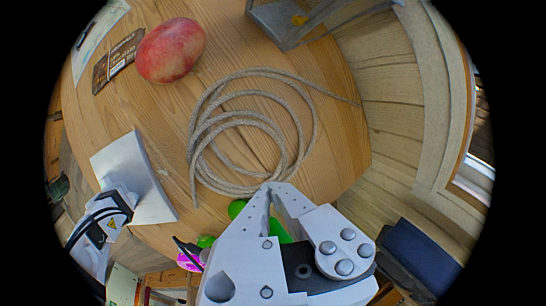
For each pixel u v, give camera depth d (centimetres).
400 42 7.1
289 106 18.9
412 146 17.2
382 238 29.4
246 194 22.8
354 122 24.8
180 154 17.2
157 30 5.0
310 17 7.1
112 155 11.2
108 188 10.4
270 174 21.8
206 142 16.4
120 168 12.5
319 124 22.4
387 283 27.1
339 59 18.9
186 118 15.9
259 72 15.8
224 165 19.9
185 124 16.1
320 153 24.5
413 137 16.5
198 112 16.2
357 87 24.0
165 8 6.2
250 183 22.3
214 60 14.2
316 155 24.4
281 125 20.4
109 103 9.4
